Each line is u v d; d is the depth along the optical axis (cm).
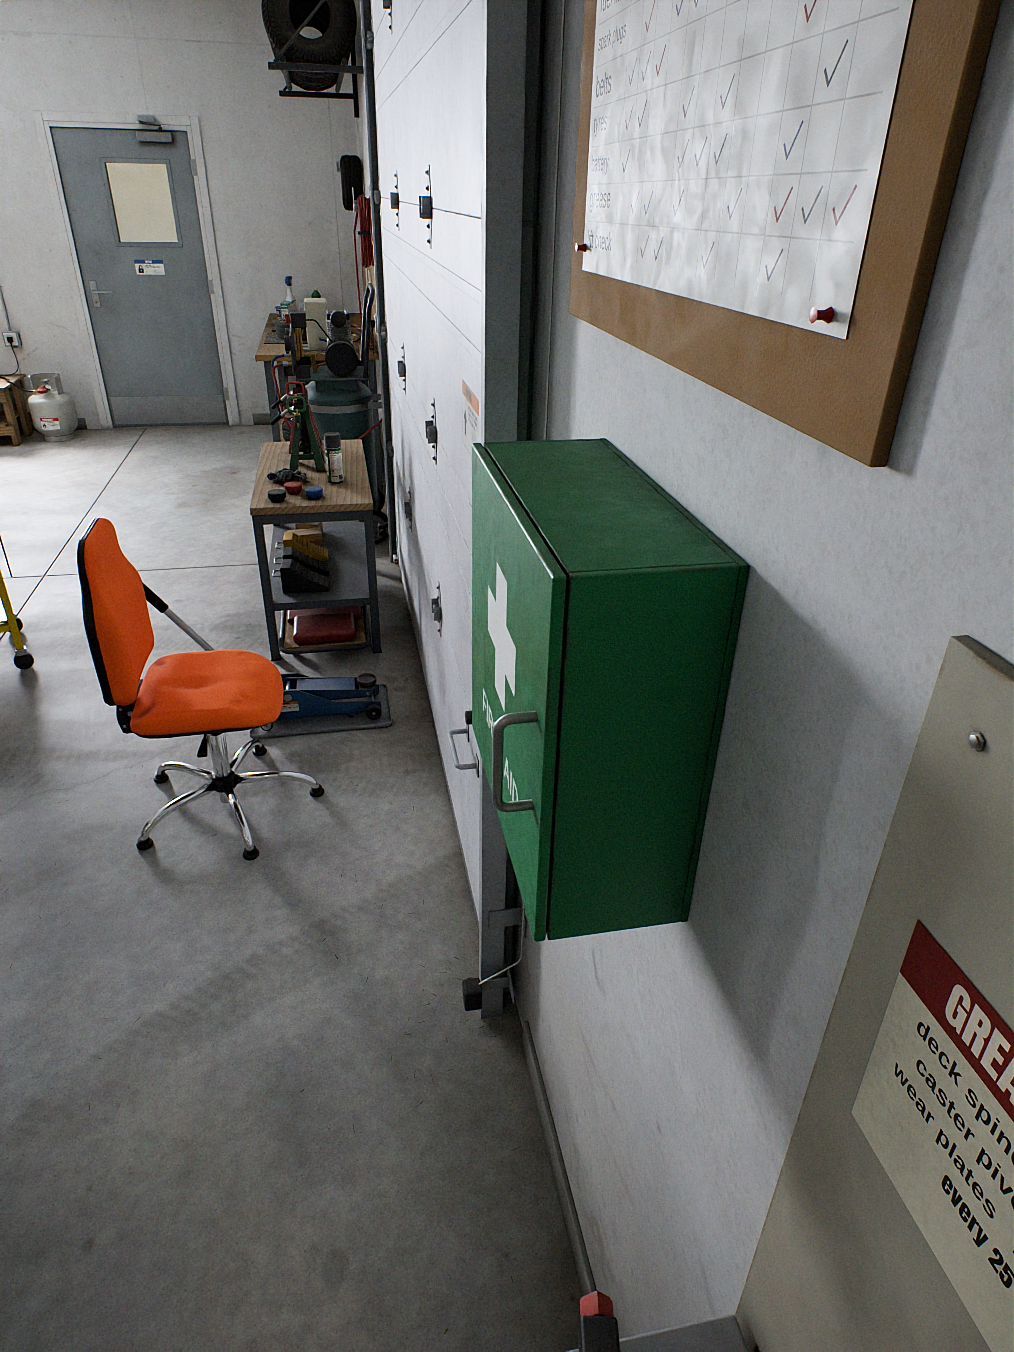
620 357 94.5
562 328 116.8
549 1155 171.0
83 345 635.2
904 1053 51.0
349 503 322.6
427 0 180.1
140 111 574.0
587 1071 137.7
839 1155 59.5
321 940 220.7
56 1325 145.5
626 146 84.0
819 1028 63.2
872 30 46.3
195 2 551.7
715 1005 82.6
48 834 254.2
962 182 42.5
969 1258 46.6
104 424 665.0
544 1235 159.6
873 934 53.3
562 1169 161.5
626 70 82.4
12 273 605.3
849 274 50.1
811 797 61.7
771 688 66.3
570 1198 156.9
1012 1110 42.5
